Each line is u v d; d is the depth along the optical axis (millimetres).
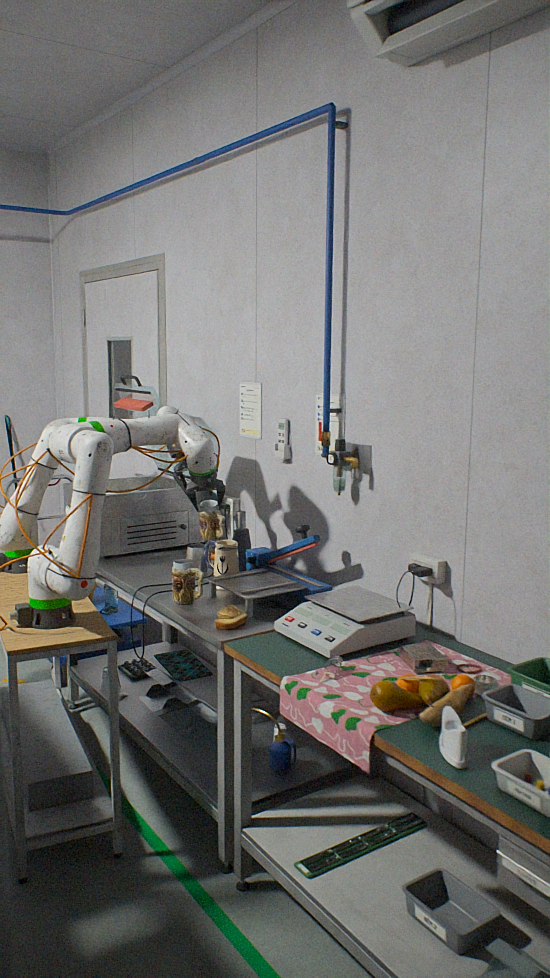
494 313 2168
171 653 3792
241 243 3197
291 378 2991
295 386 2974
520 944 1943
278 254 2990
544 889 1415
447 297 2305
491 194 2141
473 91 2160
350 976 2121
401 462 2529
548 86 1966
